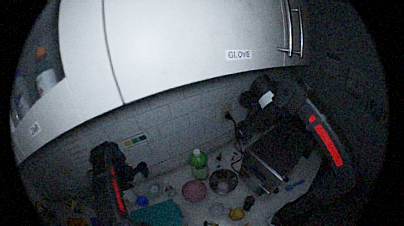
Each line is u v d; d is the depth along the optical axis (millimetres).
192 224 377
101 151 231
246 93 353
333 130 111
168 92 457
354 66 342
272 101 250
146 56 107
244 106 726
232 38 142
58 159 264
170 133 549
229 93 614
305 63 318
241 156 674
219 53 145
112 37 79
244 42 154
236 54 158
